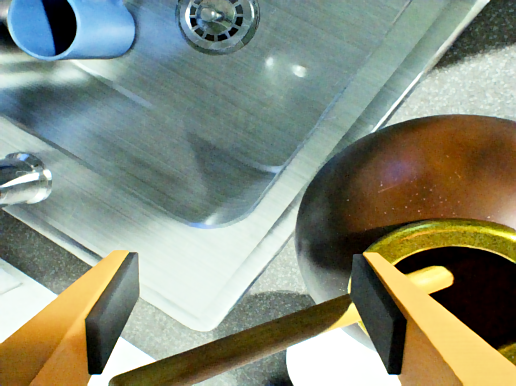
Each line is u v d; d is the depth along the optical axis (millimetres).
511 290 188
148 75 602
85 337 82
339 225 142
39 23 564
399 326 83
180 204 464
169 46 583
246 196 507
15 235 515
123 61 608
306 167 391
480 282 196
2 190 435
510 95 333
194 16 561
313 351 386
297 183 397
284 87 552
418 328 78
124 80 615
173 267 458
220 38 560
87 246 484
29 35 552
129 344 504
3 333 460
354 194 142
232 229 427
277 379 457
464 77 339
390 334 85
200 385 489
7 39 580
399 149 142
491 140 136
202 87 584
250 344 100
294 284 425
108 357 88
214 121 591
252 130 578
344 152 158
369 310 98
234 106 577
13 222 511
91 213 472
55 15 578
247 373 466
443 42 334
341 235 142
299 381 379
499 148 134
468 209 127
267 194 408
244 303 446
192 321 466
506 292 189
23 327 75
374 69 354
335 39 521
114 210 462
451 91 344
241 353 99
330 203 147
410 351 81
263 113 568
